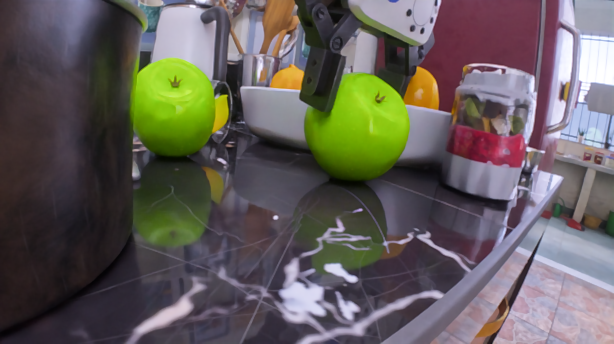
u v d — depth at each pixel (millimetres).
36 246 52
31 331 52
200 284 86
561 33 497
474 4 632
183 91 208
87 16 53
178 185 176
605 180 2375
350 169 204
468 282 99
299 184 208
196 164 231
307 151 343
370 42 955
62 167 57
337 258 112
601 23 2173
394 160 204
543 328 988
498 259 121
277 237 125
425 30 198
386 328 75
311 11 155
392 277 101
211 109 225
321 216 154
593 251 1796
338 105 191
